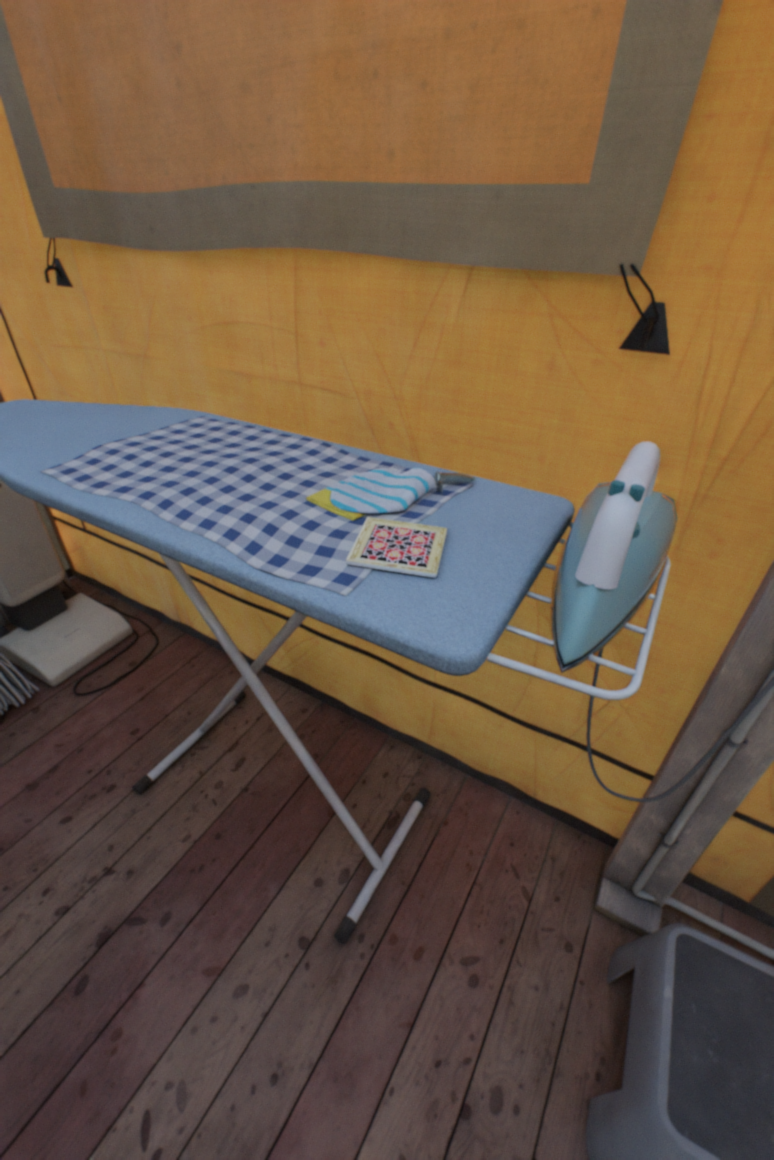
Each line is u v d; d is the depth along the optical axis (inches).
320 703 60.35
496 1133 32.08
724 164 21.67
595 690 17.36
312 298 34.87
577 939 40.76
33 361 56.34
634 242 23.74
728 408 25.88
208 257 37.52
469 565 22.21
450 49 23.87
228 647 38.19
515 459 33.12
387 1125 32.32
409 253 29.36
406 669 49.13
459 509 26.48
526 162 24.38
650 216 23.03
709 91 20.85
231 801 50.13
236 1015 36.67
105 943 40.26
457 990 38.00
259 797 50.46
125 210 38.56
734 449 26.65
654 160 22.06
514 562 22.44
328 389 38.05
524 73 22.78
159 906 42.42
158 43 30.87
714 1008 30.37
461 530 24.70
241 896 43.11
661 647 34.38
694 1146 25.85
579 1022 36.57
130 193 37.44
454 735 50.81
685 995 30.86
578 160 23.37
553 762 45.15
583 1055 35.13
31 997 37.42
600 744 41.41
